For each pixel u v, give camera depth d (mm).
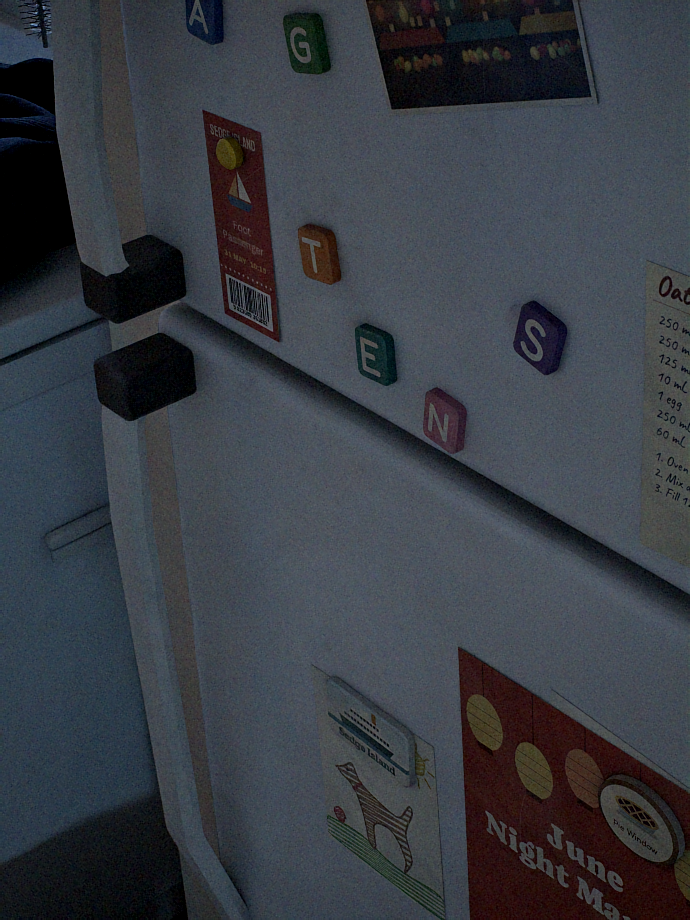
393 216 941
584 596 938
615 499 888
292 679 1229
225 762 1367
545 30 800
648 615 905
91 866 2081
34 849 2008
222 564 1245
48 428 1788
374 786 1195
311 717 1229
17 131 1805
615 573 924
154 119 1089
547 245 855
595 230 826
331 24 919
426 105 884
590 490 901
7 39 2630
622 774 971
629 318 831
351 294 998
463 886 1155
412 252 940
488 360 925
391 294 969
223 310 1112
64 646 1918
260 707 1284
